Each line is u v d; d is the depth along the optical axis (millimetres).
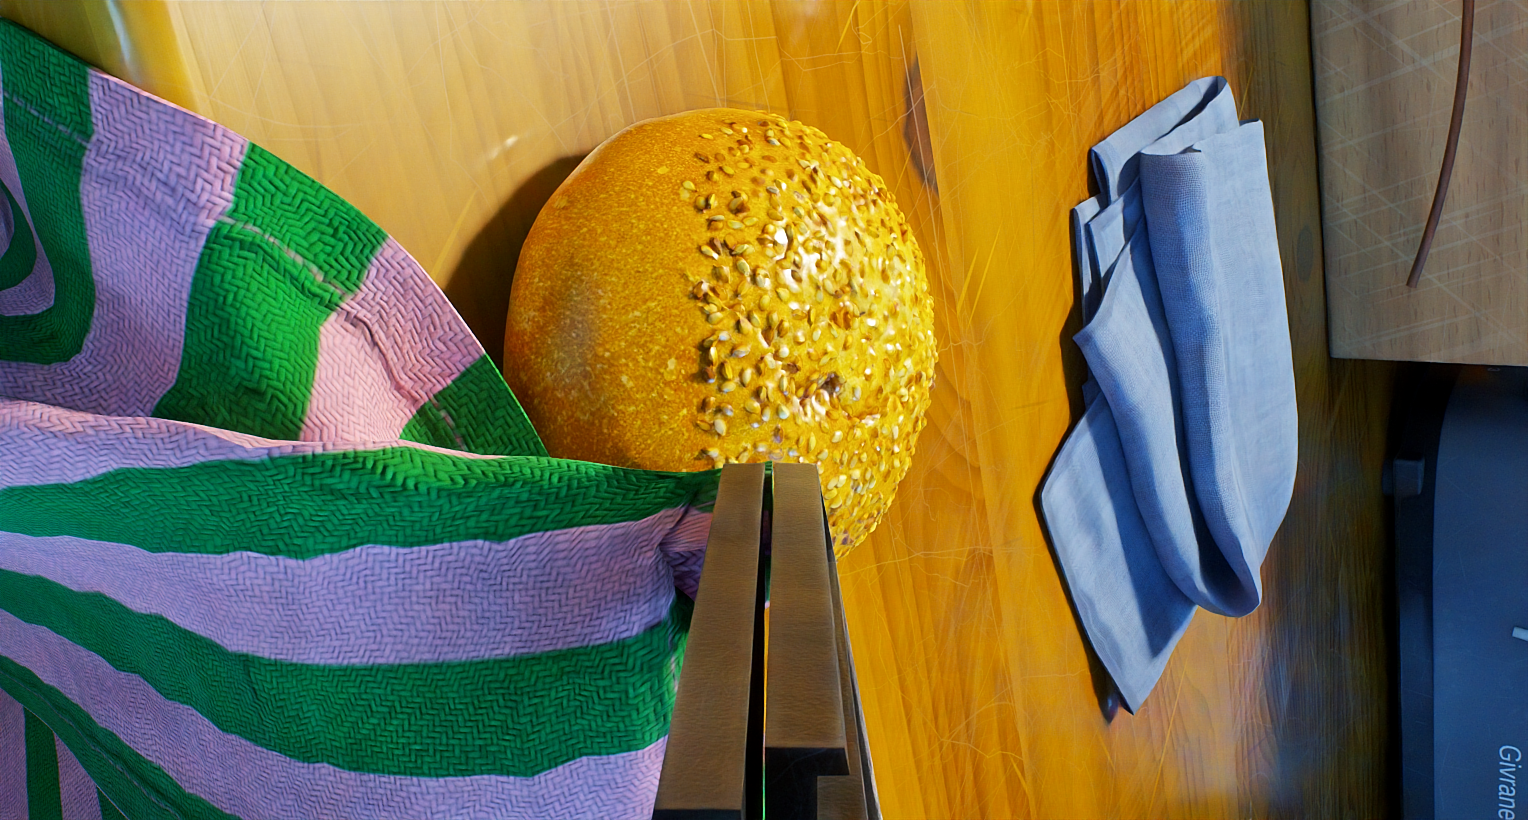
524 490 150
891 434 190
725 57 213
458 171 172
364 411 155
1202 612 407
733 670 88
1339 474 527
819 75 233
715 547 117
